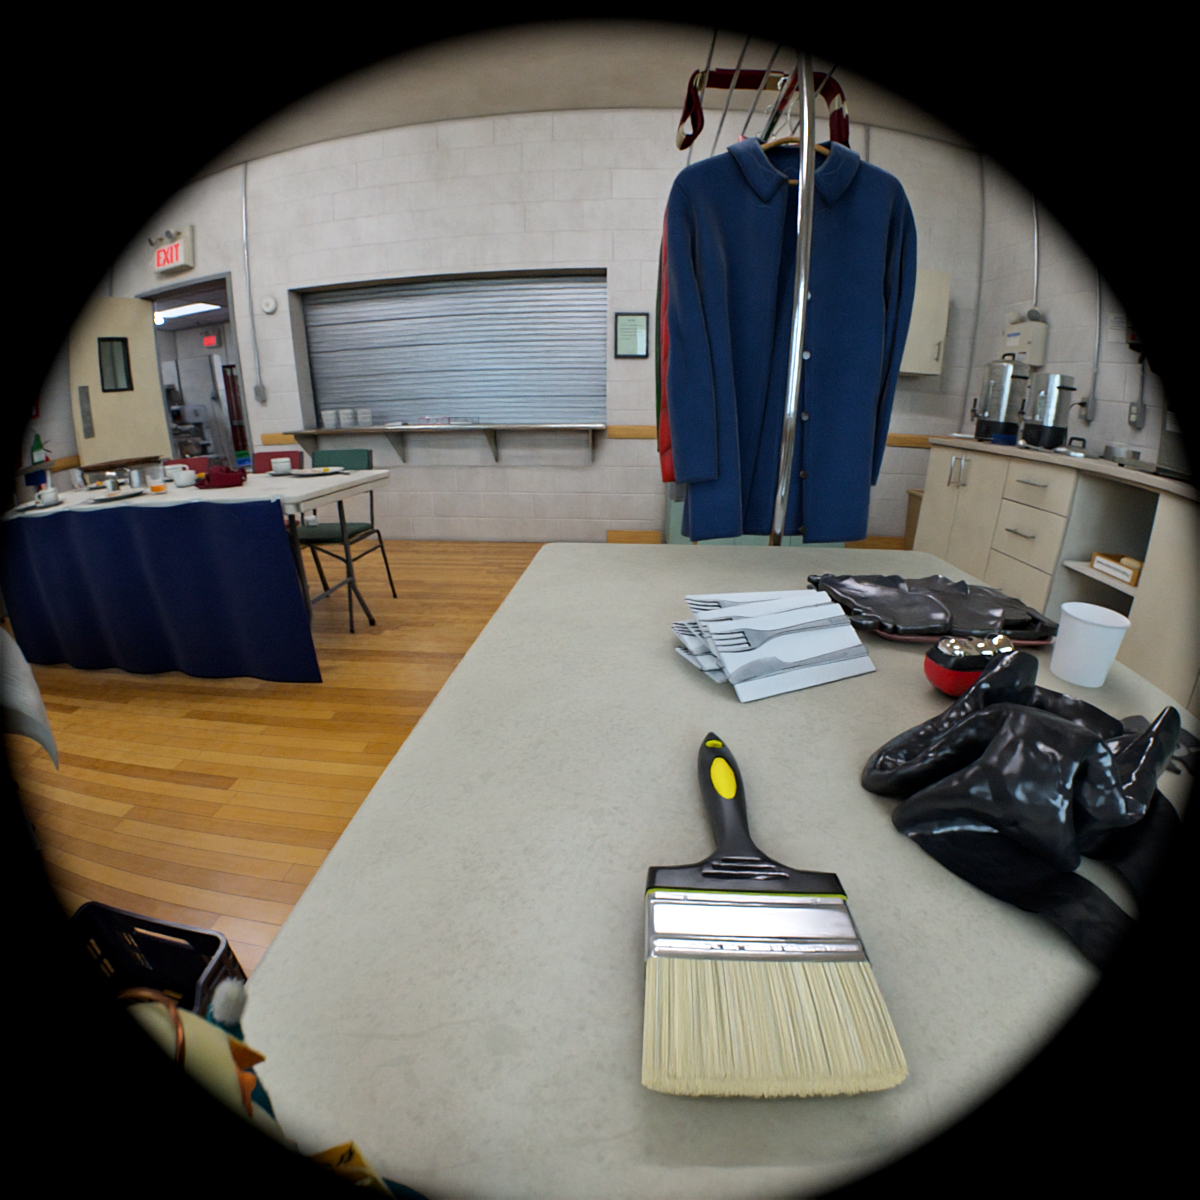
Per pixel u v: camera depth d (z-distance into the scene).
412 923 0.261
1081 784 0.262
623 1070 0.196
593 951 0.249
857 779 0.369
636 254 3.413
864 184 0.889
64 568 1.822
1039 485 1.990
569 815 0.338
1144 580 1.507
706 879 0.258
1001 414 2.573
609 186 3.254
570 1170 0.161
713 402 1.059
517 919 0.265
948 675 0.451
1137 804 0.247
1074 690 0.481
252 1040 0.195
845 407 1.047
